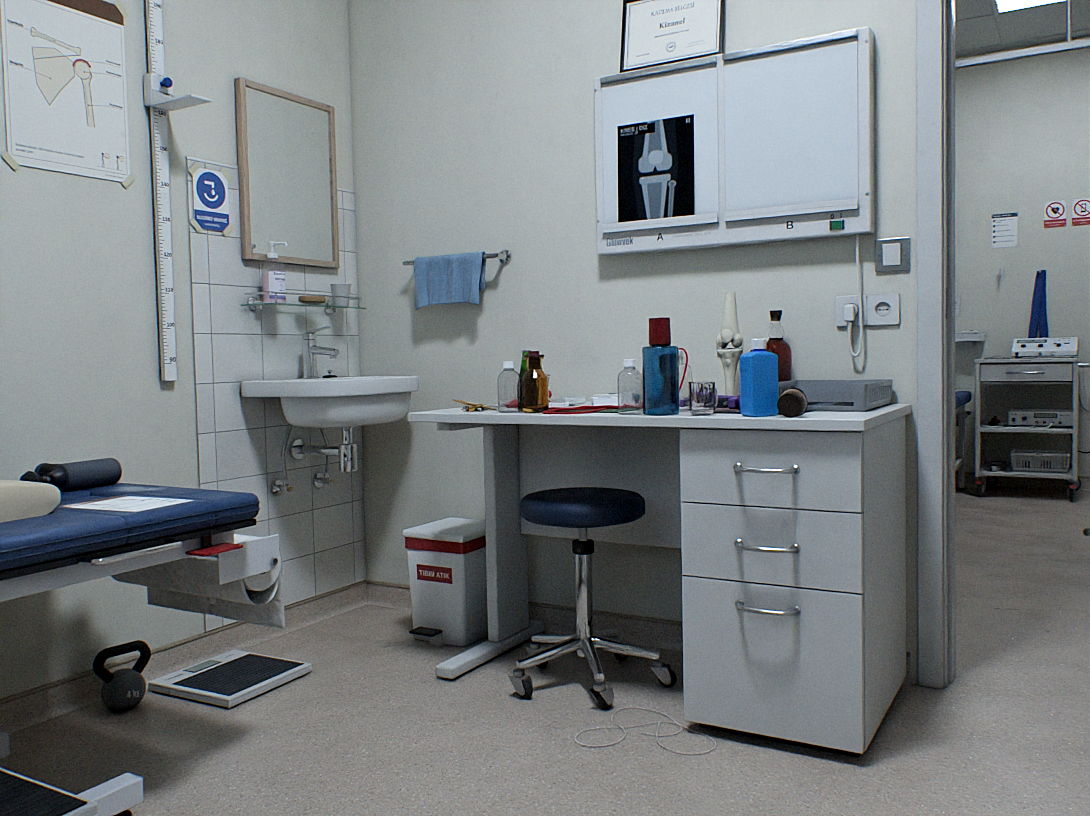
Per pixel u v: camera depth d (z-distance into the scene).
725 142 2.599
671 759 2.053
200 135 2.785
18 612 2.317
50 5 2.376
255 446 2.969
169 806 1.886
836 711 2.009
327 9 3.248
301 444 3.130
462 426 2.609
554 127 2.940
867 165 2.414
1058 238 5.715
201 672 2.603
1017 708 2.298
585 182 2.895
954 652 2.517
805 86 2.481
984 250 5.925
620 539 2.718
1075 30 5.501
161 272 2.642
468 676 2.616
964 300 5.999
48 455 2.382
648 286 2.806
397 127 3.253
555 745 2.140
